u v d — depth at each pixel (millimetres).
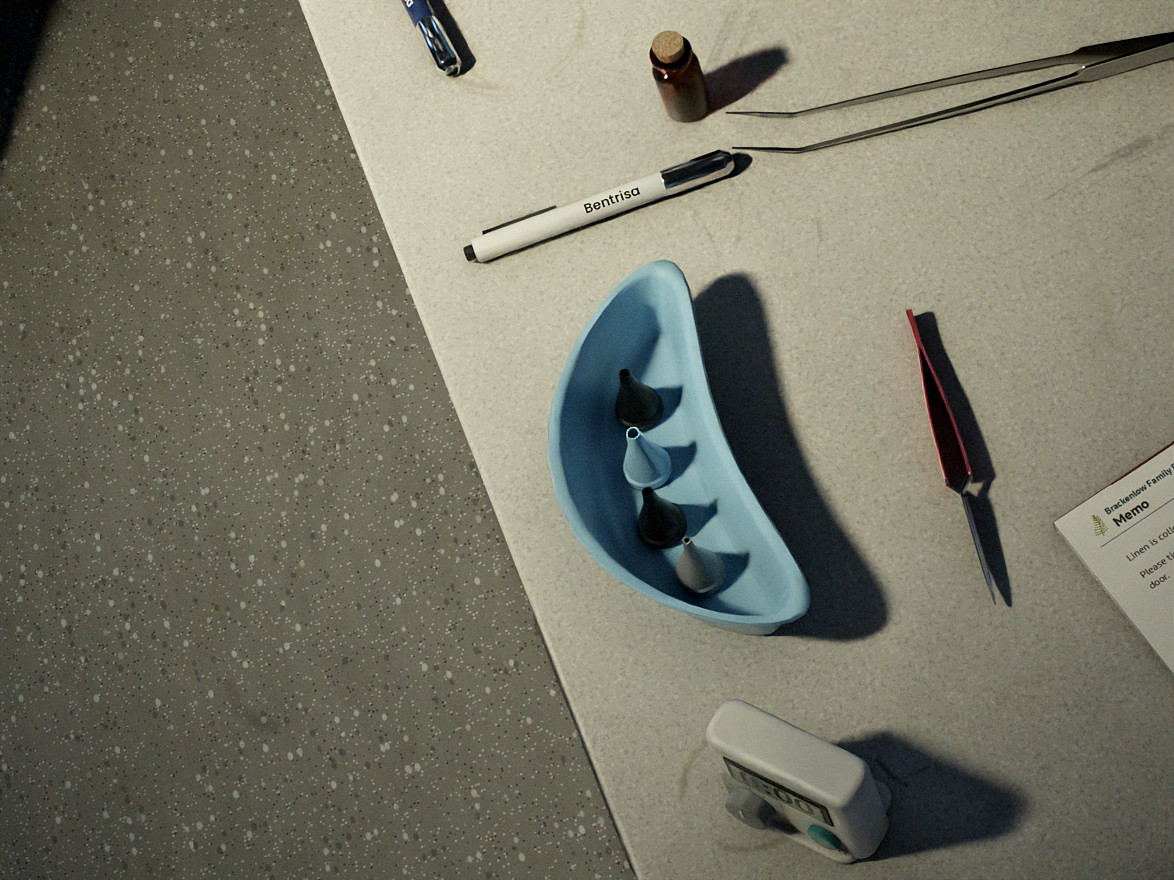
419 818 2230
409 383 2417
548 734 2239
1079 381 1367
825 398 1393
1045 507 1341
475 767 2240
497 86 1524
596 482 1392
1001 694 1302
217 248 2526
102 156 2604
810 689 1324
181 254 2532
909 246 1423
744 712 1253
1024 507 1343
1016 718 1295
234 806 2269
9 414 2493
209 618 2354
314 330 2463
